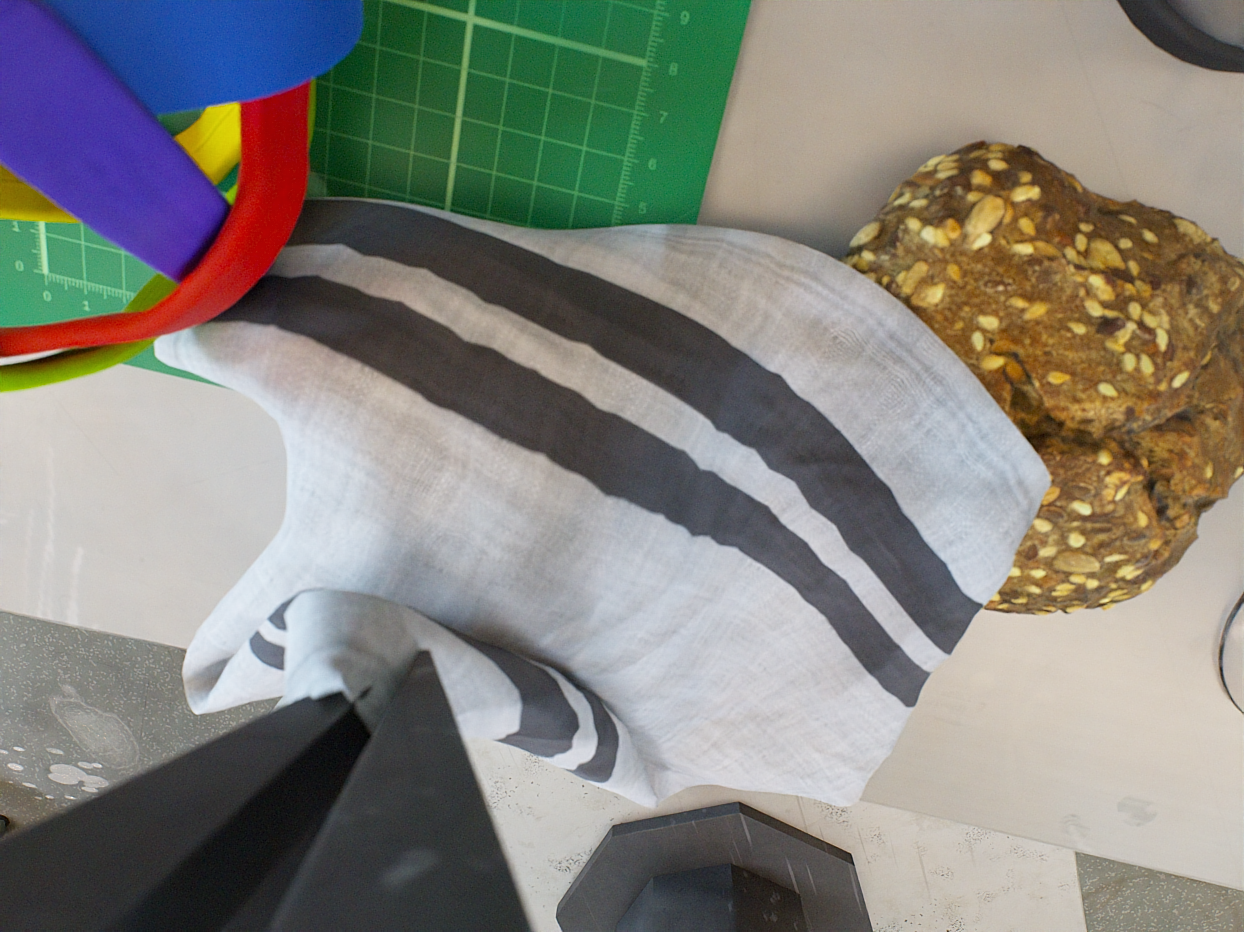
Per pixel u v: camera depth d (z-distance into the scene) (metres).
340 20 0.101
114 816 0.057
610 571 0.138
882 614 0.169
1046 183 0.148
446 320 0.130
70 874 0.050
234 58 0.087
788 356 0.152
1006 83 0.156
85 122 0.076
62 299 0.183
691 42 0.154
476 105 0.161
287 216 0.111
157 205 0.090
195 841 0.054
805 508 0.162
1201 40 0.145
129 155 0.081
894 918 0.469
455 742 0.069
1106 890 1.417
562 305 0.136
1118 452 0.142
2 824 1.503
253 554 0.210
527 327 0.133
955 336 0.144
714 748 0.218
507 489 0.126
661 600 0.155
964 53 0.155
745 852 0.445
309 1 0.093
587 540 0.133
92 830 0.055
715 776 0.228
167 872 0.051
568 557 0.132
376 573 0.133
